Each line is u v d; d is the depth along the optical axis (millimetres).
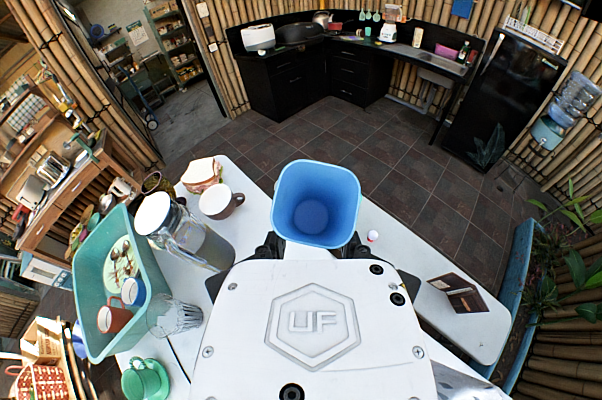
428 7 1105
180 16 2251
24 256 589
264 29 1241
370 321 66
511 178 1370
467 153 1391
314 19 1713
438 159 1553
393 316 68
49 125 631
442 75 1109
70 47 506
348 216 151
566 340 360
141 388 236
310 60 1655
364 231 787
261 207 538
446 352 290
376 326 64
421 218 1254
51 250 828
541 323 501
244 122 2083
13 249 877
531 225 893
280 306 74
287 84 1673
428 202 1319
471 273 989
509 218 1151
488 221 1169
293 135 1850
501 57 706
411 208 1306
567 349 319
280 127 1947
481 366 578
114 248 459
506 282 855
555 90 720
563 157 915
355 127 1857
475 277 969
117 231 474
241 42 1517
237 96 1966
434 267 667
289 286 85
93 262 416
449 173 1456
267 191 1490
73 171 758
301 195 213
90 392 539
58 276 838
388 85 2135
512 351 548
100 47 1571
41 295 924
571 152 827
